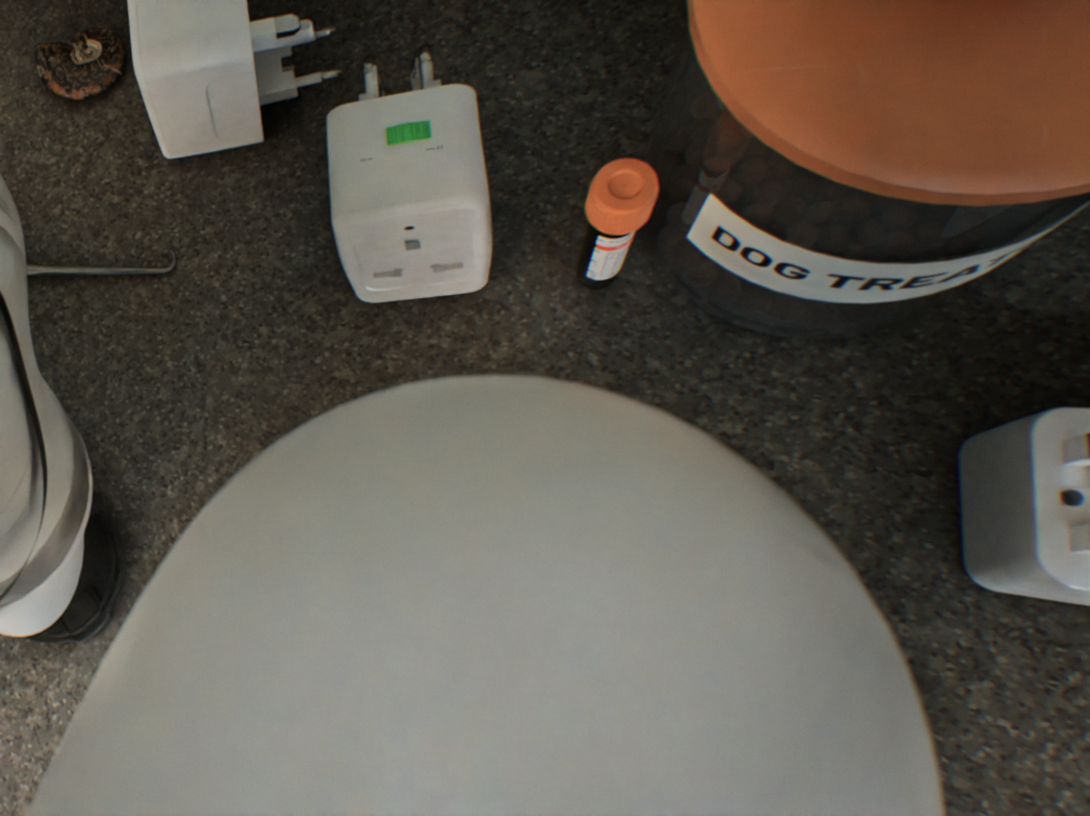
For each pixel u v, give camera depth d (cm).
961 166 19.1
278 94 37.2
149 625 9.3
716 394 31.1
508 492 7.5
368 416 9.2
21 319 23.8
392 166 29.2
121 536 37.7
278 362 37.0
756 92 20.9
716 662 6.6
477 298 34.7
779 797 6.3
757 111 21.0
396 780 6.7
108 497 38.3
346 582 7.6
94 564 37.6
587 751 6.4
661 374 31.9
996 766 26.5
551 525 7.2
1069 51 18.8
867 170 19.9
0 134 44.6
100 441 39.0
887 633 7.8
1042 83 18.9
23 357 23.2
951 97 19.4
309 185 38.2
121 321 40.0
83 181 42.3
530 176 35.0
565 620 6.7
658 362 32.0
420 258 31.9
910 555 28.3
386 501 7.9
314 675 7.3
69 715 36.8
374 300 35.3
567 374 33.0
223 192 39.6
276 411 36.5
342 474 8.4
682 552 7.0
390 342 35.5
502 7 36.9
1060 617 26.7
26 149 43.9
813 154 20.4
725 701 6.5
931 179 19.4
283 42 35.8
